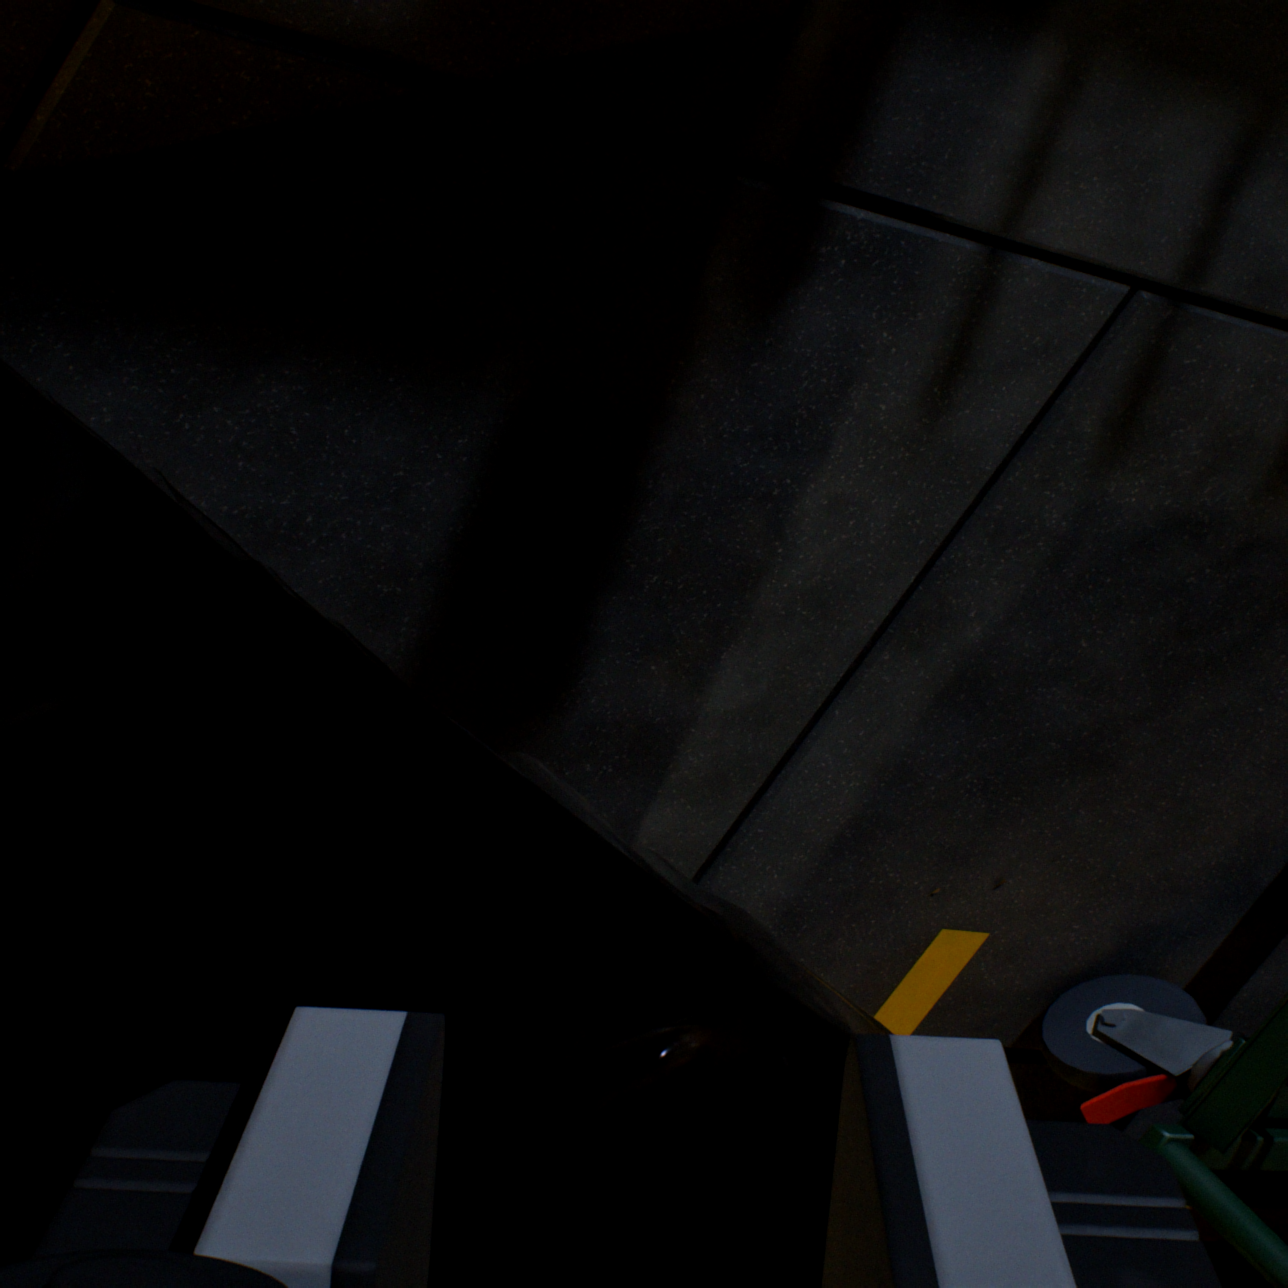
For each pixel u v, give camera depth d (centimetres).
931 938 196.4
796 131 150.5
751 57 146.4
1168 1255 13.9
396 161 140.8
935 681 181.0
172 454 145.2
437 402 150.7
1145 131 161.4
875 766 183.3
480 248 146.1
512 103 142.4
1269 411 180.0
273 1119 14.1
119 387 141.4
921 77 152.1
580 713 168.8
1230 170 166.1
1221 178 166.2
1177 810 200.2
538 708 167.1
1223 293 171.9
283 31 134.5
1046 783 192.0
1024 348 167.3
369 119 138.8
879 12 148.4
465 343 149.2
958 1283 12.6
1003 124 156.5
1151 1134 196.8
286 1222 12.9
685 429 159.4
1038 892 198.7
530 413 153.9
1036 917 200.3
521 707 166.4
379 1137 13.9
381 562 155.4
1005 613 180.2
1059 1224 14.2
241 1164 13.5
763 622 171.1
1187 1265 13.8
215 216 138.2
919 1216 13.3
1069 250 164.2
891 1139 14.2
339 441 149.3
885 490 169.1
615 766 172.8
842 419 164.2
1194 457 179.5
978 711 184.6
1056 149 159.3
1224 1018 218.4
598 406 155.7
